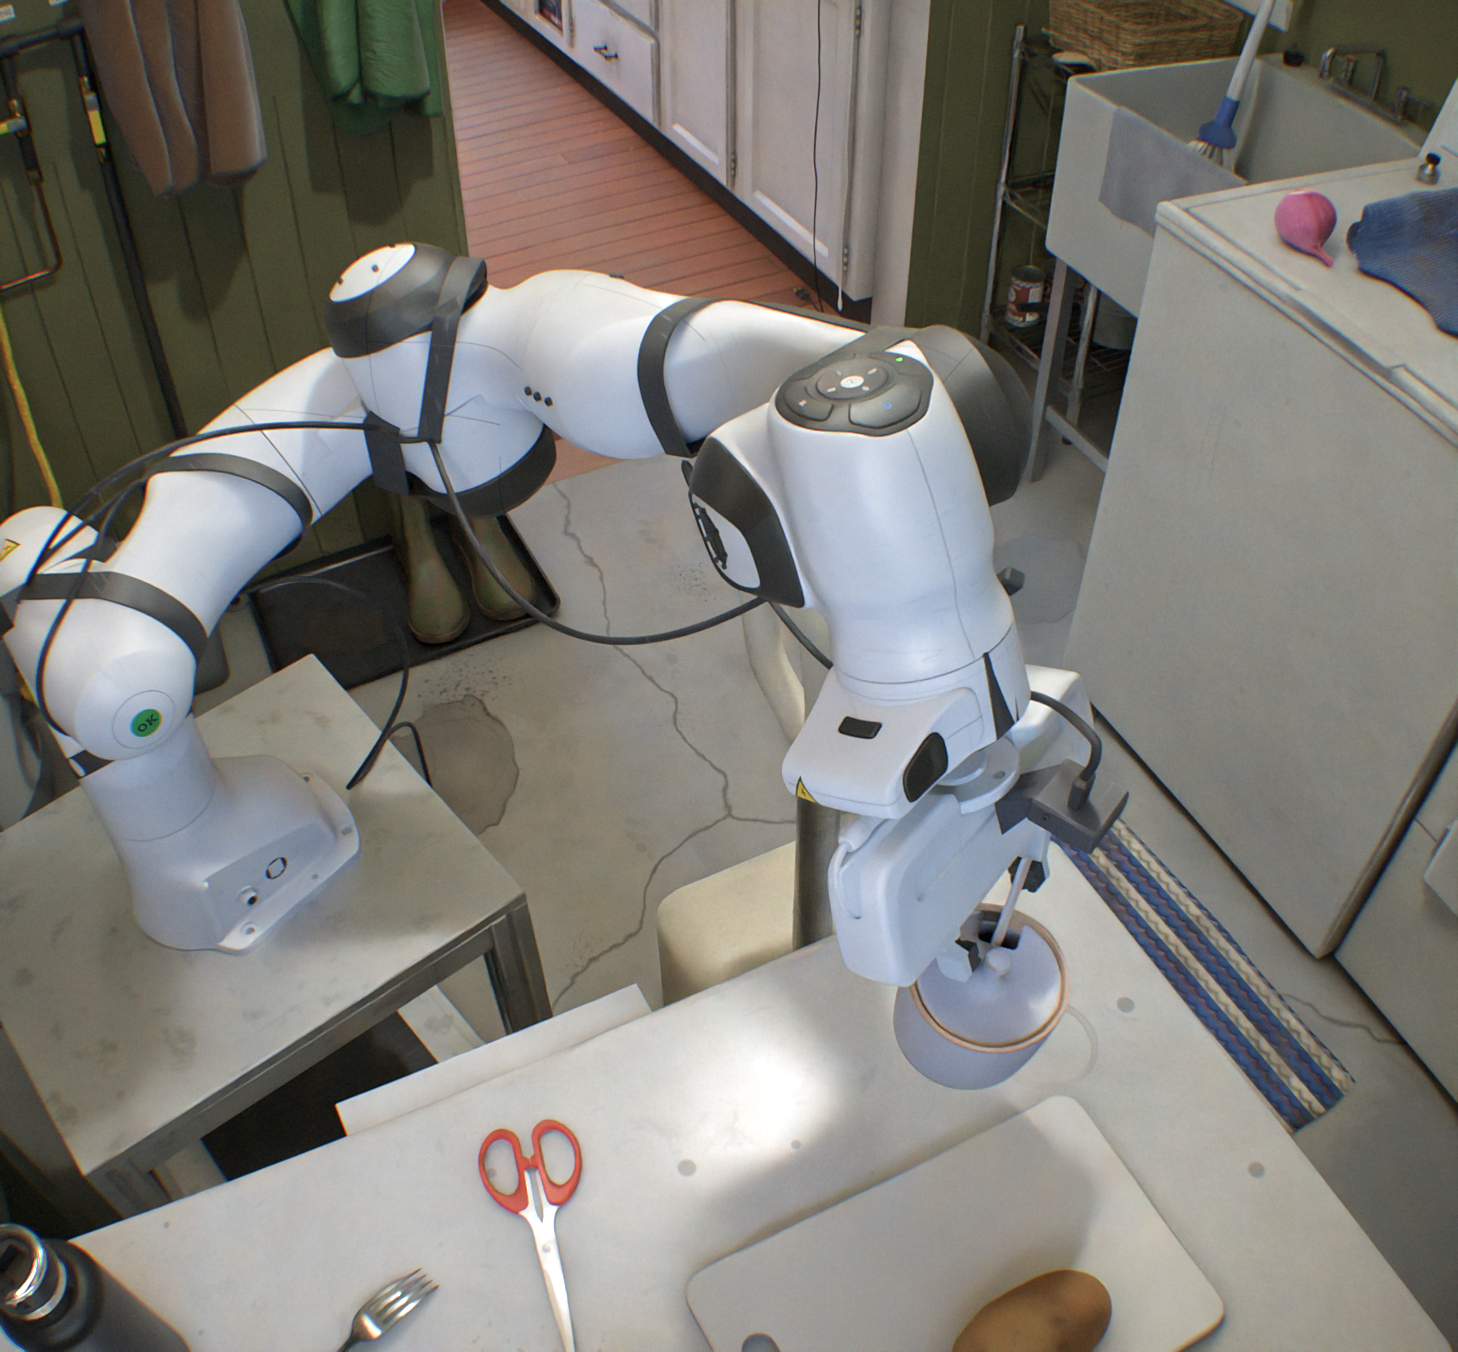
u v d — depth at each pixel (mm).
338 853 1223
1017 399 689
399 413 934
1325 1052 1885
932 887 667
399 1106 952
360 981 1144
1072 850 2135
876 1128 929
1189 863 2126
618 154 3770
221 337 2173
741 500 642
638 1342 823
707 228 3460
